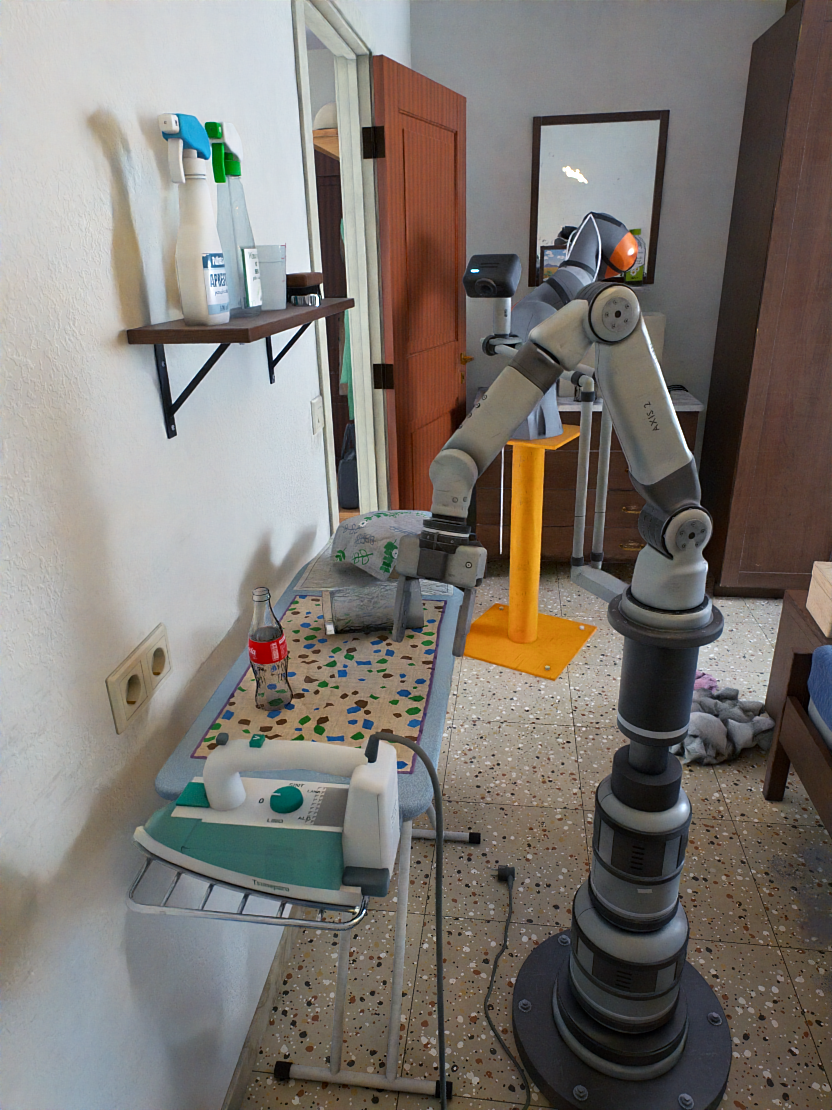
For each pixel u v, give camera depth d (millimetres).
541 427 2566
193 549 1132
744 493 3046
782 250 2692
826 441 2933
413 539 967
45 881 789
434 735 959
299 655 1157
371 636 1210
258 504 1414
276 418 1506
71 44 795
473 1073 1417
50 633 786
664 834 1197
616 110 3103
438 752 933
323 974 1620
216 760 725
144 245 961
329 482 1914
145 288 966
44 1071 797
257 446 1400
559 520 3337
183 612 1104
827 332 2783
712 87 3029
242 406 1318
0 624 709
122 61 896
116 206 892
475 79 3128
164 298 1018
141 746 988
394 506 2841
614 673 2733
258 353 1392
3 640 714
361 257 2506
